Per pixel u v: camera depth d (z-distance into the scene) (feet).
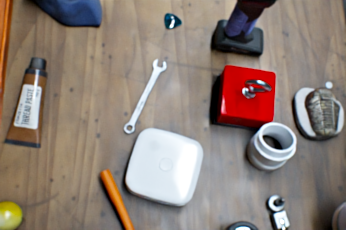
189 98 2.750
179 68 2.801
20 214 2.354
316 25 2.997
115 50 2.789
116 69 2.753
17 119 2.547
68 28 2.798
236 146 2.694
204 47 2.861
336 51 2.956
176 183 2.476
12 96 2.635
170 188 2.465
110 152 2.602
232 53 2.870
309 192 2.661
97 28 2.819
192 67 2.812
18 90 2.649
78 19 2.768
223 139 2.697
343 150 2.760
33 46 2.738
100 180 2.550
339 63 2.933
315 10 3.030
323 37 2.976
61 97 2.665
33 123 2.554
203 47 2.860
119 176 2.568
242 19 2.516
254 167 2.668
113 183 2.460
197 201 2.574
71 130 2.614
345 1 6.589
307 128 2.719
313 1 3.049
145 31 2.849
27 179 2.508
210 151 2.667
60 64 2.724
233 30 2.645
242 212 2.583
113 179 2.479
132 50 2.801
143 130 2.661
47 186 2.509
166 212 2.537
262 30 2.876
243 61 2.862
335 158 2.740
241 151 2.688
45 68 2.621
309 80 2.874
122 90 2.719
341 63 2.934
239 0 2.314
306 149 2.736
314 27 2.991
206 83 2.791
